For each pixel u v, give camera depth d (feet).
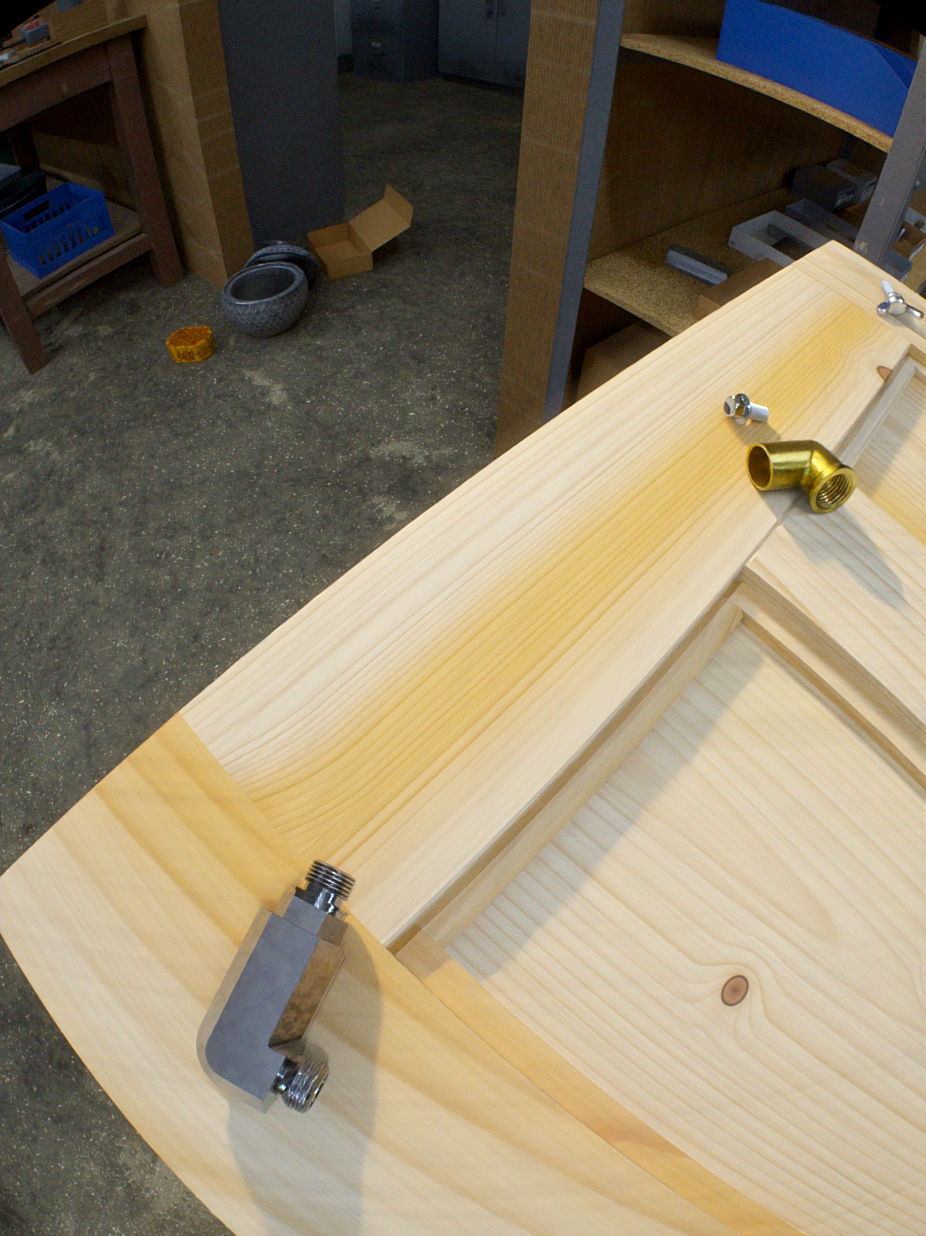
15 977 2.706
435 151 7.183
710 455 0.916
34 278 4.588
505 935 0.661
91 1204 2.142
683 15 1.824
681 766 0.752
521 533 0.834
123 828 0.644
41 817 3.144
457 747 0.703
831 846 0.705
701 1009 0.621
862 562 0.840
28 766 3.275
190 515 4.110
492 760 0.698
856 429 1.026
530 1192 0.487
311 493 4.200
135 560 3.941
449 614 0.777
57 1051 2.549
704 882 0.688
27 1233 1.951
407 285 5.389
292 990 0.506
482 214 6.162
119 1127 2.399
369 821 0.664
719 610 0.826
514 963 0.647
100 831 0.640
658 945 0.656
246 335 5.033
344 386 4.698
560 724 0.718
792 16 1.269
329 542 4.020
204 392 4.686
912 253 3.280
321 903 0.557
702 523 0.854
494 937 0.660
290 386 4.701
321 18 3.908
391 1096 0.534
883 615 0.800
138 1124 0.494
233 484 4.234
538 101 2.125
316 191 5.594
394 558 0.811
